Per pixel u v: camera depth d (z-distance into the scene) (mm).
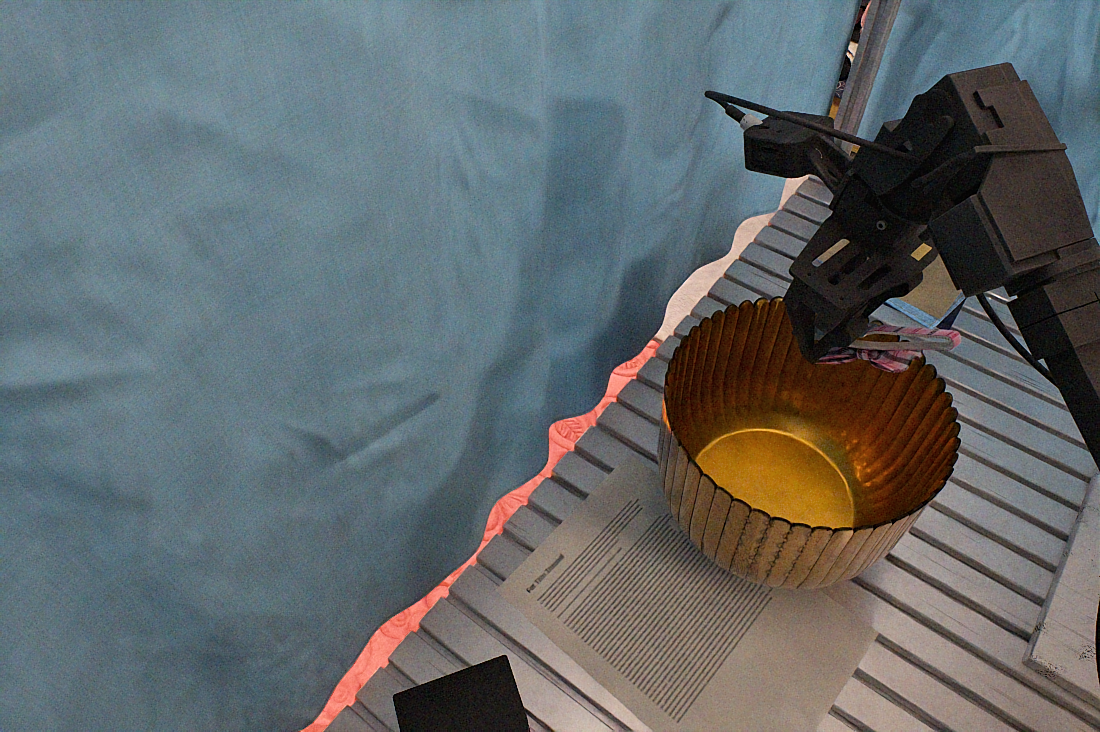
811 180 1179
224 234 385
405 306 510
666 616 758
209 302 398
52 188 302
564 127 606
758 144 527
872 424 810
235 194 377
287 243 415
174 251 366
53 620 415
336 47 371
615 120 629
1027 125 412
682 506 713
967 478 848
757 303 769
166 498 426
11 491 361
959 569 783
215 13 323
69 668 435
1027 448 873
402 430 588
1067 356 397
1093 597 744
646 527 817
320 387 497
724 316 764
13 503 366
